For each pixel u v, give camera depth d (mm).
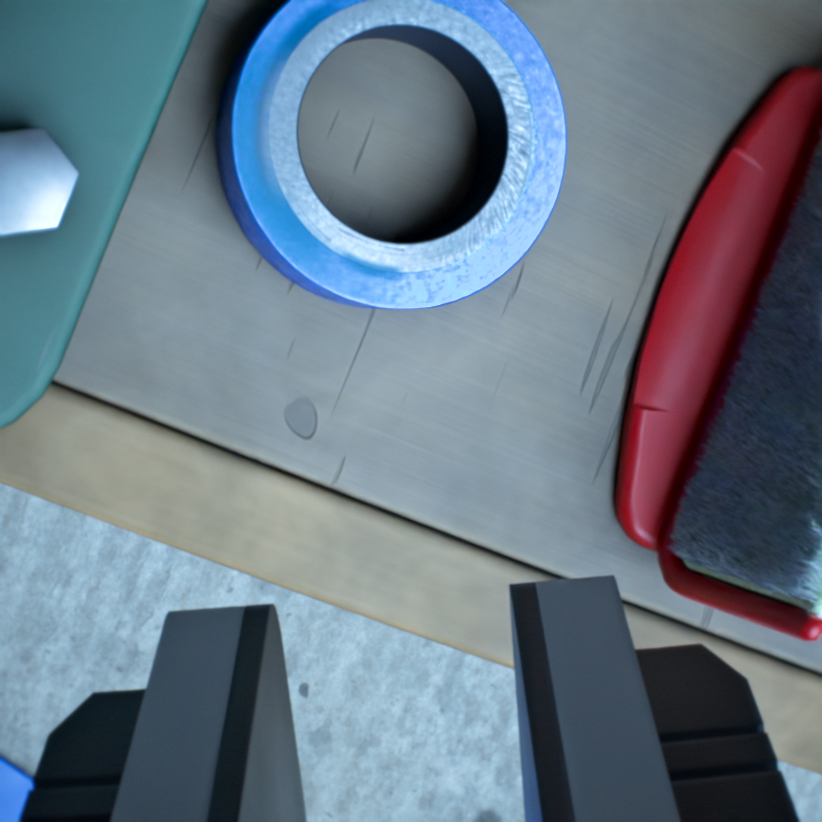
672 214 328
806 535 290
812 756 346
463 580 319
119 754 98
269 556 308
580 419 325
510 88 300
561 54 319
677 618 334
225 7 299
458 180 314
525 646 98
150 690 97
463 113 314
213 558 306
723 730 95
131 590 1203
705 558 310
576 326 323
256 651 101
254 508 306
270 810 97
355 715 1260
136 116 281
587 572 327
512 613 106
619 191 324
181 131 298
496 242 301
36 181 267
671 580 318
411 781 1277
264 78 287
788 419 304
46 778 96
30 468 294
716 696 99
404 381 314
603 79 322
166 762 89
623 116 324
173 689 97
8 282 276
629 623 331
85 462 296
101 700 104
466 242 299
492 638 322
